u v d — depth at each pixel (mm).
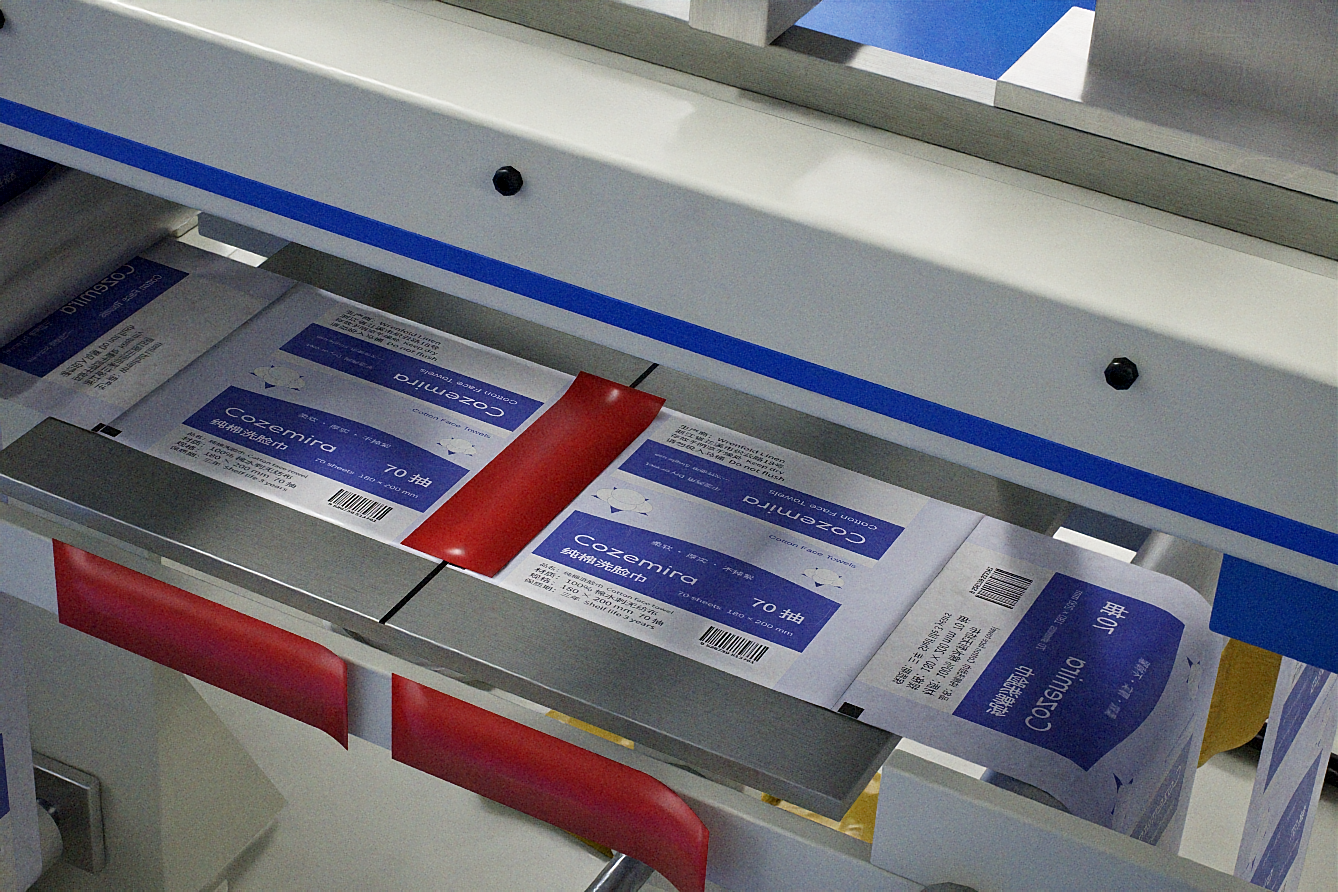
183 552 1293
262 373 1416
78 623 1331
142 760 1849
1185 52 911
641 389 1424
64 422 1370
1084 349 858
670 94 951
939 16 3947
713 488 1353
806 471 1369
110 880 1931
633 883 1690
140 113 1005
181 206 1496
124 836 1899
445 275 971
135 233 1465
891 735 1204
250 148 987
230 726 2140
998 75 3799
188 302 1469
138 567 1299
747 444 1386
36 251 1405
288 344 1440
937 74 939
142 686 1811
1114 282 860
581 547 1306
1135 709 1236
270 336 1445
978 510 1350
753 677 1232
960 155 934
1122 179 910
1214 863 2071
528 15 995
